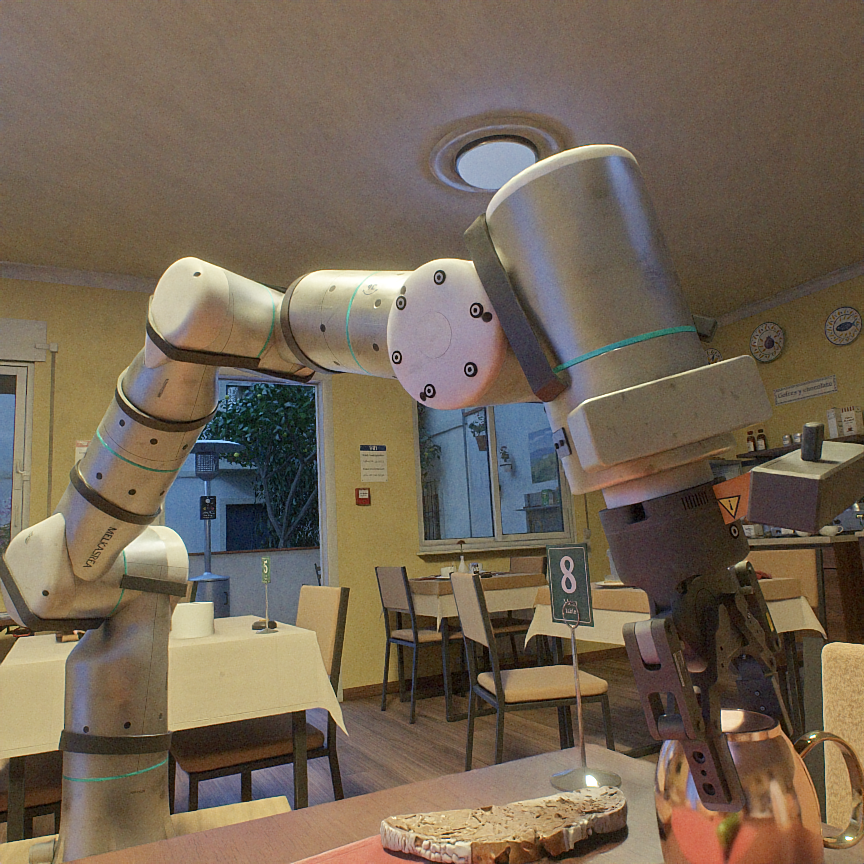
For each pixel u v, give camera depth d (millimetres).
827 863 426
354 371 697
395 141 3034
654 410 355
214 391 797
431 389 464
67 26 2284
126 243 3855
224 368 4508
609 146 399
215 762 1804
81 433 4080
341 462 4775
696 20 2417
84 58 2432
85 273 4182
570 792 568
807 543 4339
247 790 2298
